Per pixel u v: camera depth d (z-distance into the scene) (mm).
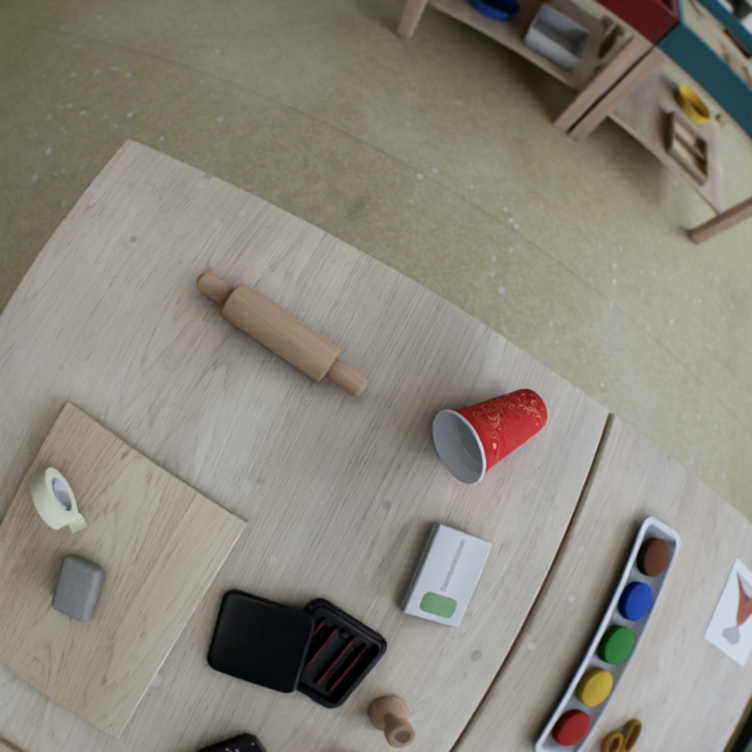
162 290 458
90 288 443
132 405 439
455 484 493
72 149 1034
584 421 535
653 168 1451
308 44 1215
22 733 359
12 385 414
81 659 383
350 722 438
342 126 1191
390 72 1254
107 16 1100
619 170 1398
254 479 454
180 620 411
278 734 422
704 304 1405
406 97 1249
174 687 409
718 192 1293
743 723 1275
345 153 1180
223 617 422
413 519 479
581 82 1203
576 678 478
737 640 563
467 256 1208
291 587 447
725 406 1369
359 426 480
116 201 458
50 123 1028
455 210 1221
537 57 1178
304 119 1172
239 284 474
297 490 461
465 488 494
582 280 1280
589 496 525
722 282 1454
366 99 1220
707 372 1363
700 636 545
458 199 1228
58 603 365
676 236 1419
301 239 493
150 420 441
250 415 461
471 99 1300
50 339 428
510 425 444
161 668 410
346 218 1154
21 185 995
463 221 1221
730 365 1402
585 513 521
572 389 536
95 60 1075
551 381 531
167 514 422
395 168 1203
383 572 467
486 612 482
